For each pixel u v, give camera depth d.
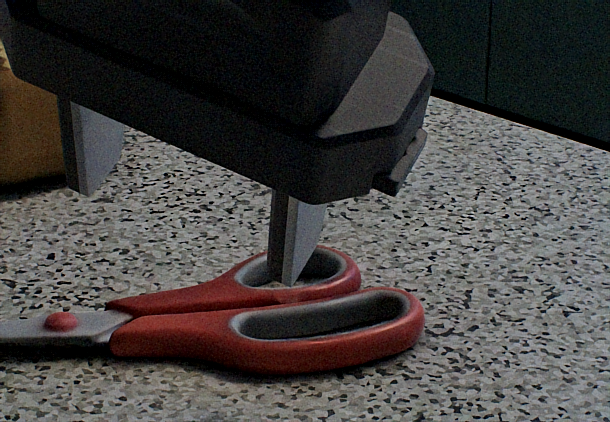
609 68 2.277
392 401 0.494
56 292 0.559
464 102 2.575
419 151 0.427
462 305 0.553
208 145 0.417
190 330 0.513
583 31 2.289
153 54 0.406
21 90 0.615
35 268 0.576
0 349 0.521
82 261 0.582
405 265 0.581
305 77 0.387
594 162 0.673
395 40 0.424
